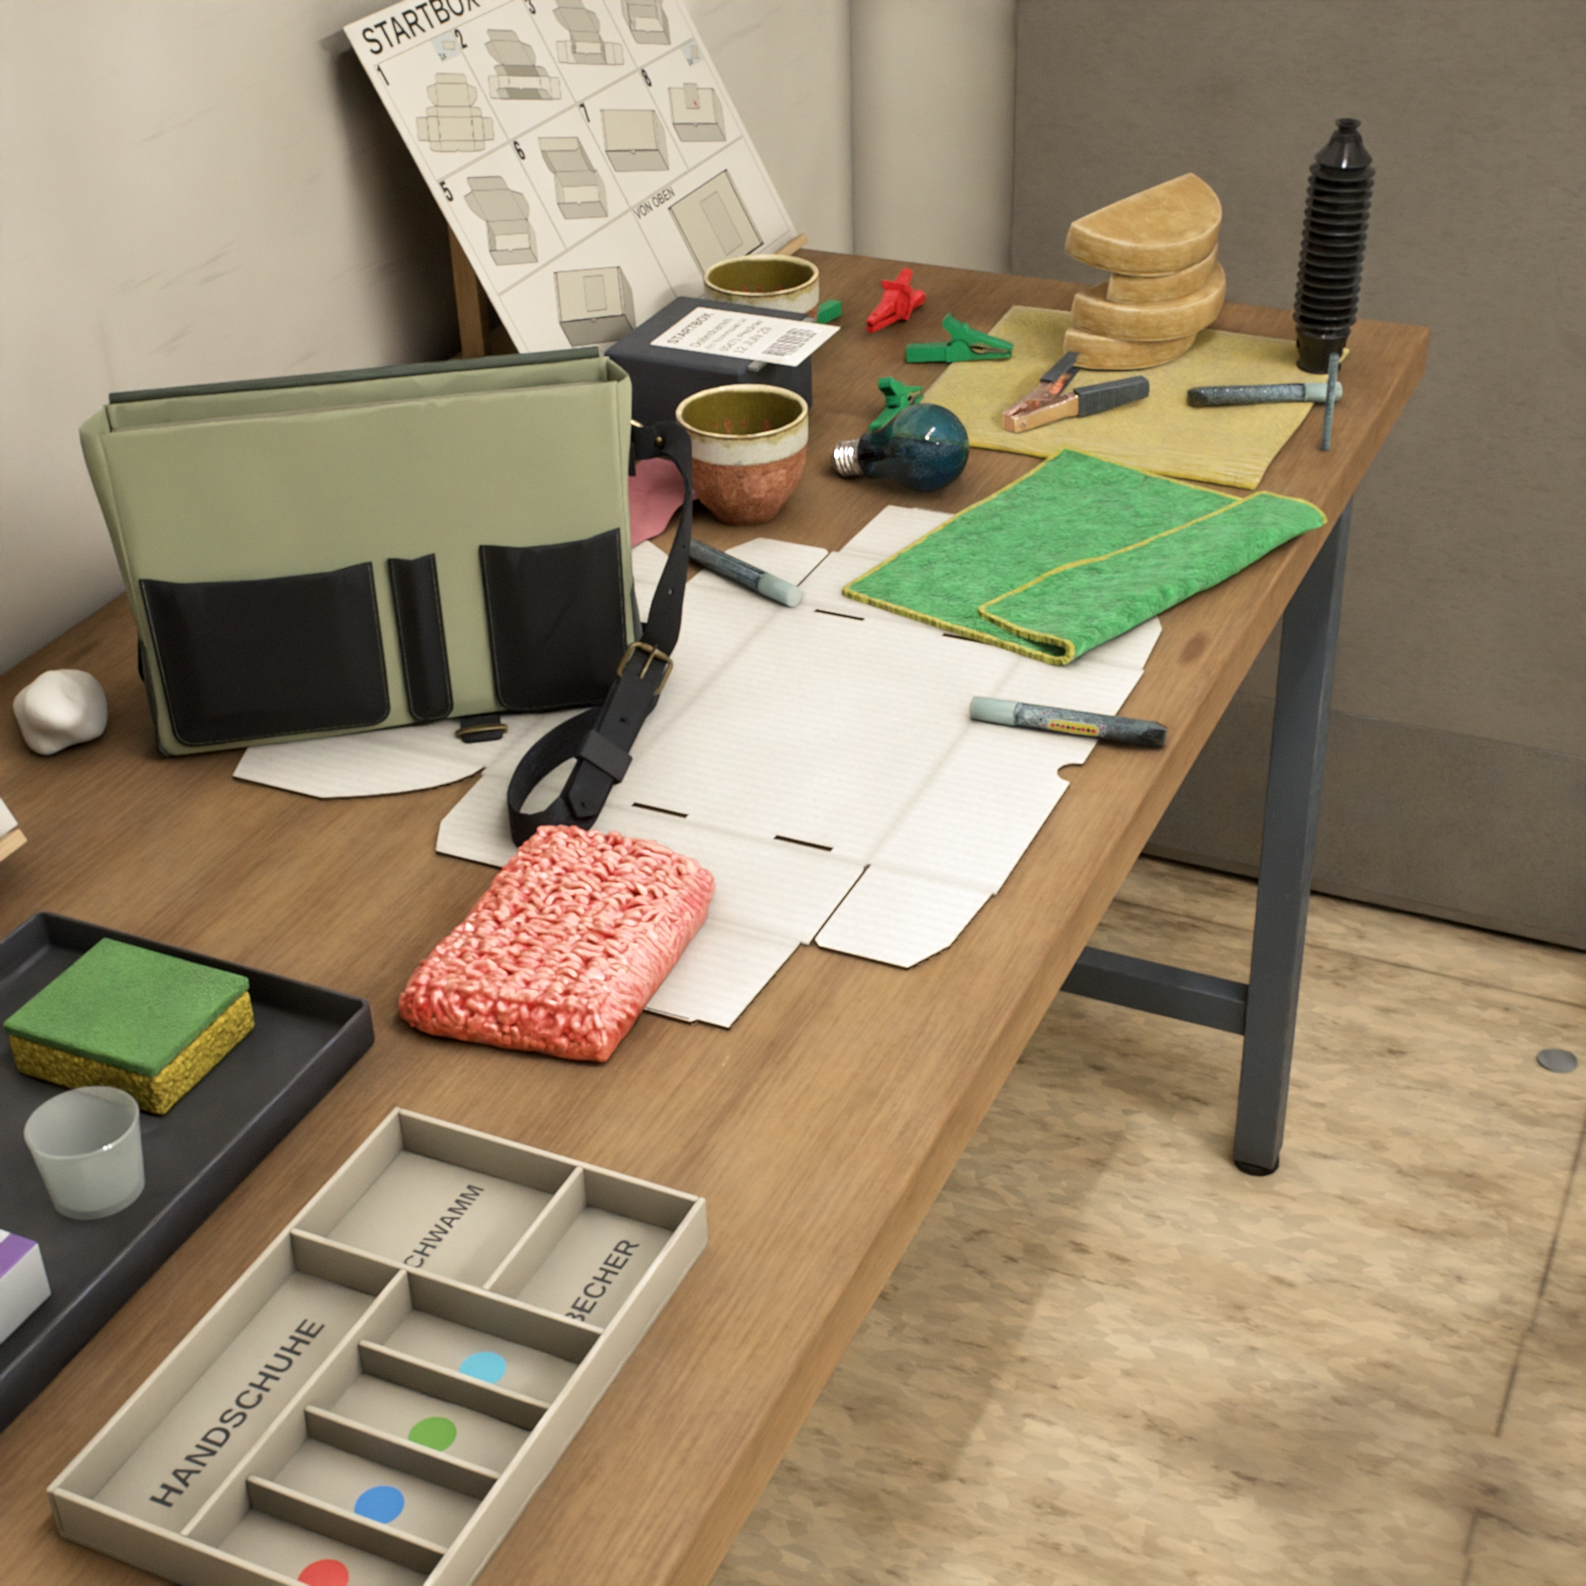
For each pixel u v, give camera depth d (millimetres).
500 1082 1088
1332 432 1679
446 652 1332
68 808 1302
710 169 1922
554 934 1135
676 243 1860
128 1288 971
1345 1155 2289
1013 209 2385
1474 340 2252
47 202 1406
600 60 1832
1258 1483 1950
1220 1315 2113
